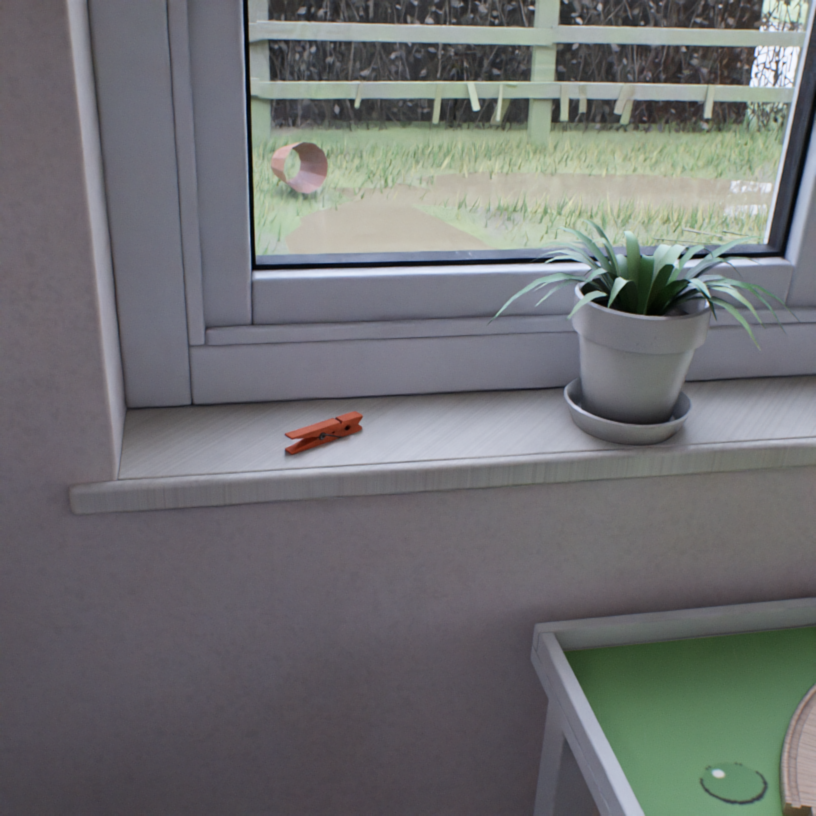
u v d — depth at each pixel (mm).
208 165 789
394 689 897
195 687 854
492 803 987
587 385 835
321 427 804
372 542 821
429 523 823
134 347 829
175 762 887
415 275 864
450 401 891
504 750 957
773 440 848
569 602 889
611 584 889
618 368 801
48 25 608
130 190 772
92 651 818
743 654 859
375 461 790
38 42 611
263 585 820
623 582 891
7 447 725
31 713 834
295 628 846
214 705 867
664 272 776
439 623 873
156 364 840
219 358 848
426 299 874
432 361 887
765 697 812
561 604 889
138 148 760
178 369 845
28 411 715
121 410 811
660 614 869
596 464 814
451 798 973
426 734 929
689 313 844
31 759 856
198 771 897
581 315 806
